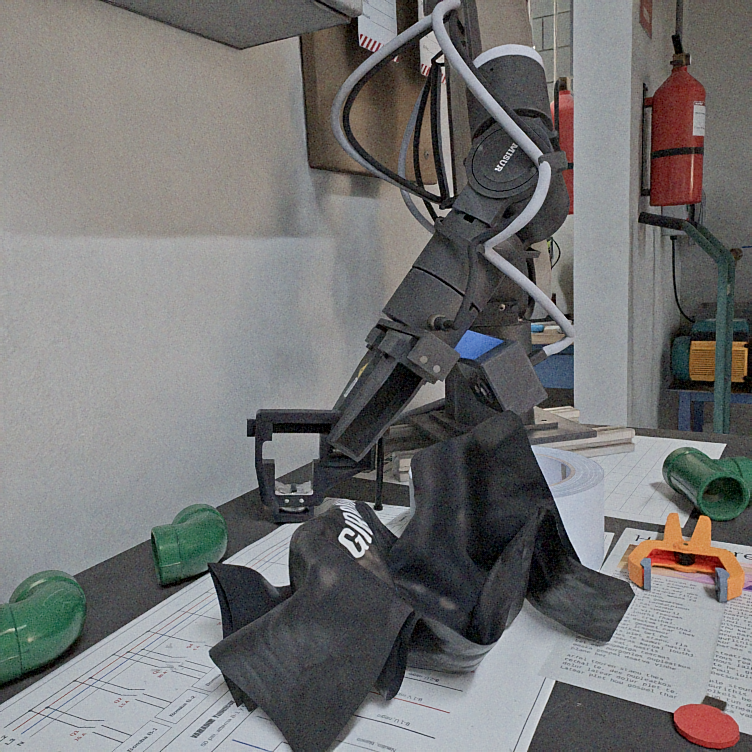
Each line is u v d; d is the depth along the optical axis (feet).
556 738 0.854
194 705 0.952
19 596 1.098
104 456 1.461
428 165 2.602
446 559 1.114
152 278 1.554
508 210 1.536
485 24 1.694
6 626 1.001
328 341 2.172
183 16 1.511
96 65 1.411
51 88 1.328
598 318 6.605
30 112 1.293
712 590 1.192
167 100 1.574
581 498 1.225
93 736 0.900
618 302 6.492
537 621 1.120
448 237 1.531
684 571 1.257
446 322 1.415
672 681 0.951
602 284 6.536
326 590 0.843
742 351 7.860
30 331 1.307
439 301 1.511
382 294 2.457
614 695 0.927
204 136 1.677
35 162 1.304
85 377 1.414
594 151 6.377
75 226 1.381
